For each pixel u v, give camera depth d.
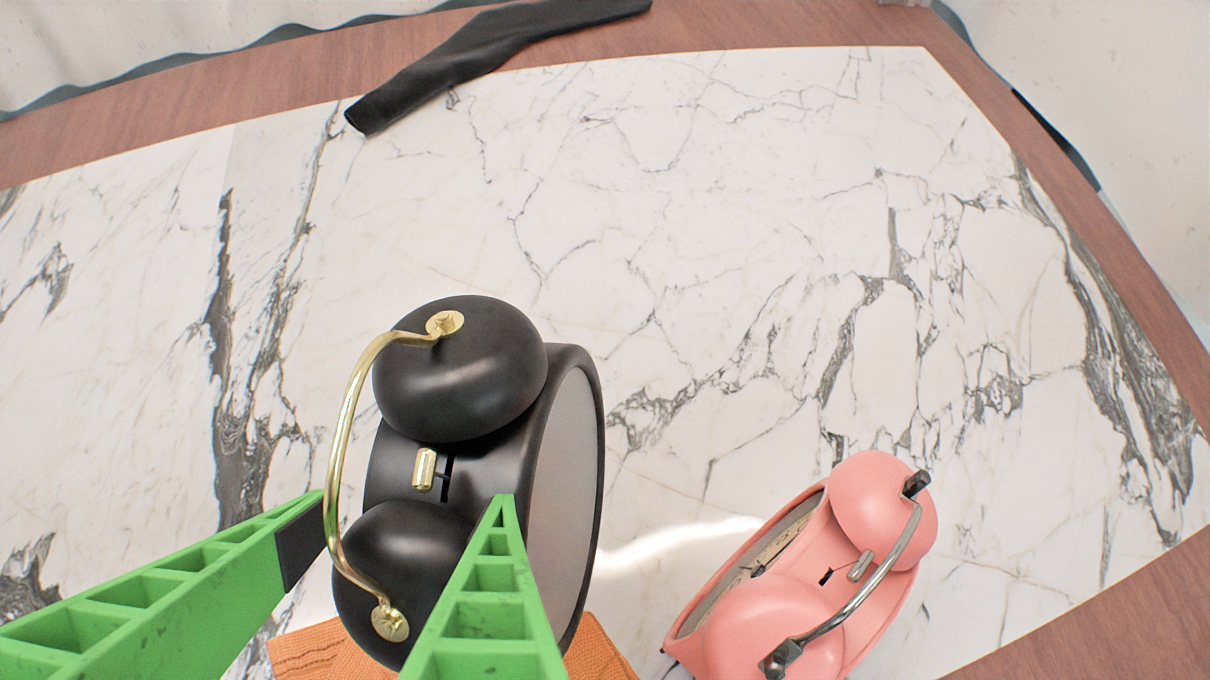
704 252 0.442
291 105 0.507
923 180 0.504
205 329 0.382
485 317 0.152
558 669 0.067
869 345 0.411
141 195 0.443
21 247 0.408
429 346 0.140
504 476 0.146
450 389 0.138
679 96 0.535
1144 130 0.471
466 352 0.143
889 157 0.516
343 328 0.390
